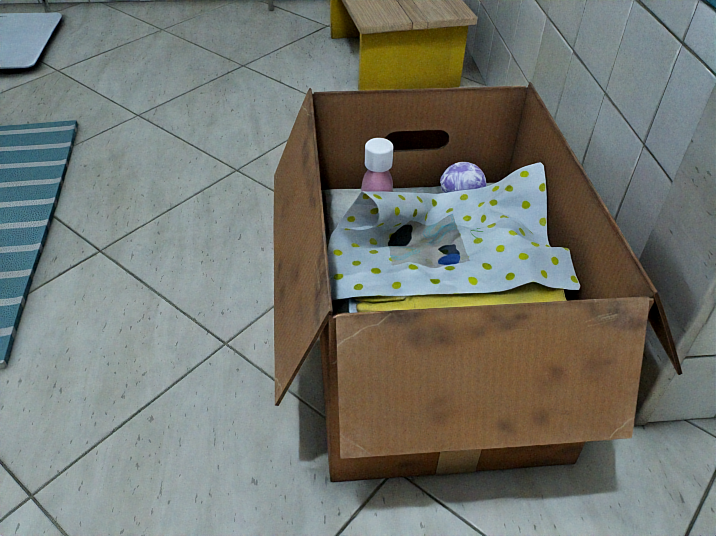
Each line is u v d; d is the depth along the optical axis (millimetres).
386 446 617
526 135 894
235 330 941
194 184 1194
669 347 655
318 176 710
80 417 831
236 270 1032
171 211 1137
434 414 611
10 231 1073
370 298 719
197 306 974
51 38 1625
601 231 685
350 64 1550
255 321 958
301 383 876
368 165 791
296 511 745
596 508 755
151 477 773
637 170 843
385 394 600
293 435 817
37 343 918
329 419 683
